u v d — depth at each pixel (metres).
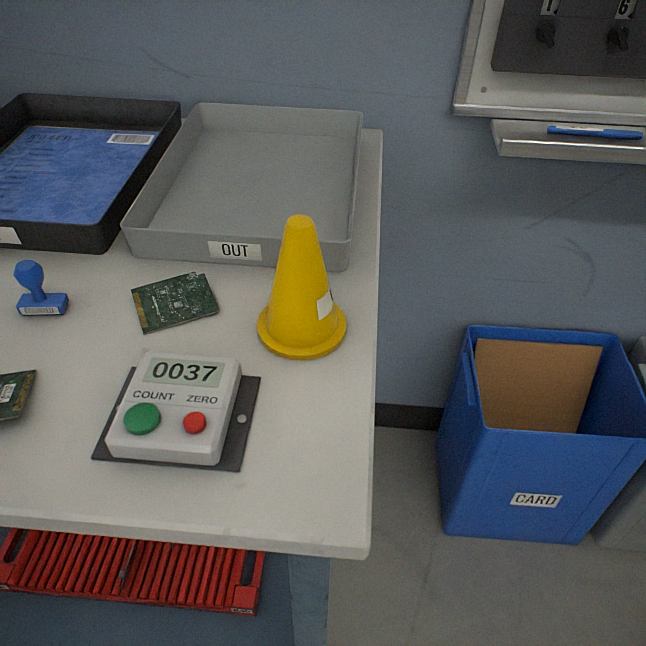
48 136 0.840
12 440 0.461
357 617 1.160
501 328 1.173
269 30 0.832
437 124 0.911
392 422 1.492
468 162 0.953
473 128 0.911
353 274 0.629
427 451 1.457
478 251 1.082
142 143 0.830
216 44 0.853
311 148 0.839
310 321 0.518
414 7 0.794
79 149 0.812
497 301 1.167
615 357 1.158
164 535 0.420
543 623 1.159
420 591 1.201
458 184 0.984
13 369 0.517
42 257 0.640
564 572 1.236
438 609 1.175
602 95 0.841
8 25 0.860
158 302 0.580
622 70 0.789
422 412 1.450
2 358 0.527
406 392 1.406
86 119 0.885
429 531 1.299
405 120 0.911
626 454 1.006
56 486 0.432
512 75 0.832
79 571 0.962
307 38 0.835
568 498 1.131
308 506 0.424
